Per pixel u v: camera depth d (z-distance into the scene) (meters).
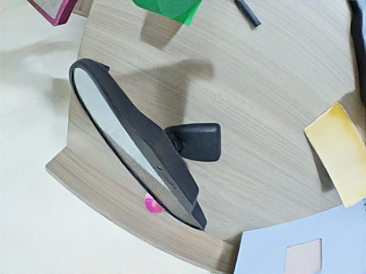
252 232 0.331
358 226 0.195
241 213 0.320
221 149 0.270
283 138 0.236
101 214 0.325
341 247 0.191
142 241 0.329
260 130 0.241
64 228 0.276
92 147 0.347
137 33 0.222
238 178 0.286
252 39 0.192
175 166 0.187
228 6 0.180
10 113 0.360
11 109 0.369
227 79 0.222
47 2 0.258
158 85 0.251
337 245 0.200
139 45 0.230
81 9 1.101
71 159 0.359
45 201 0.289
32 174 0.307
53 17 0.274
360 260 0.144
